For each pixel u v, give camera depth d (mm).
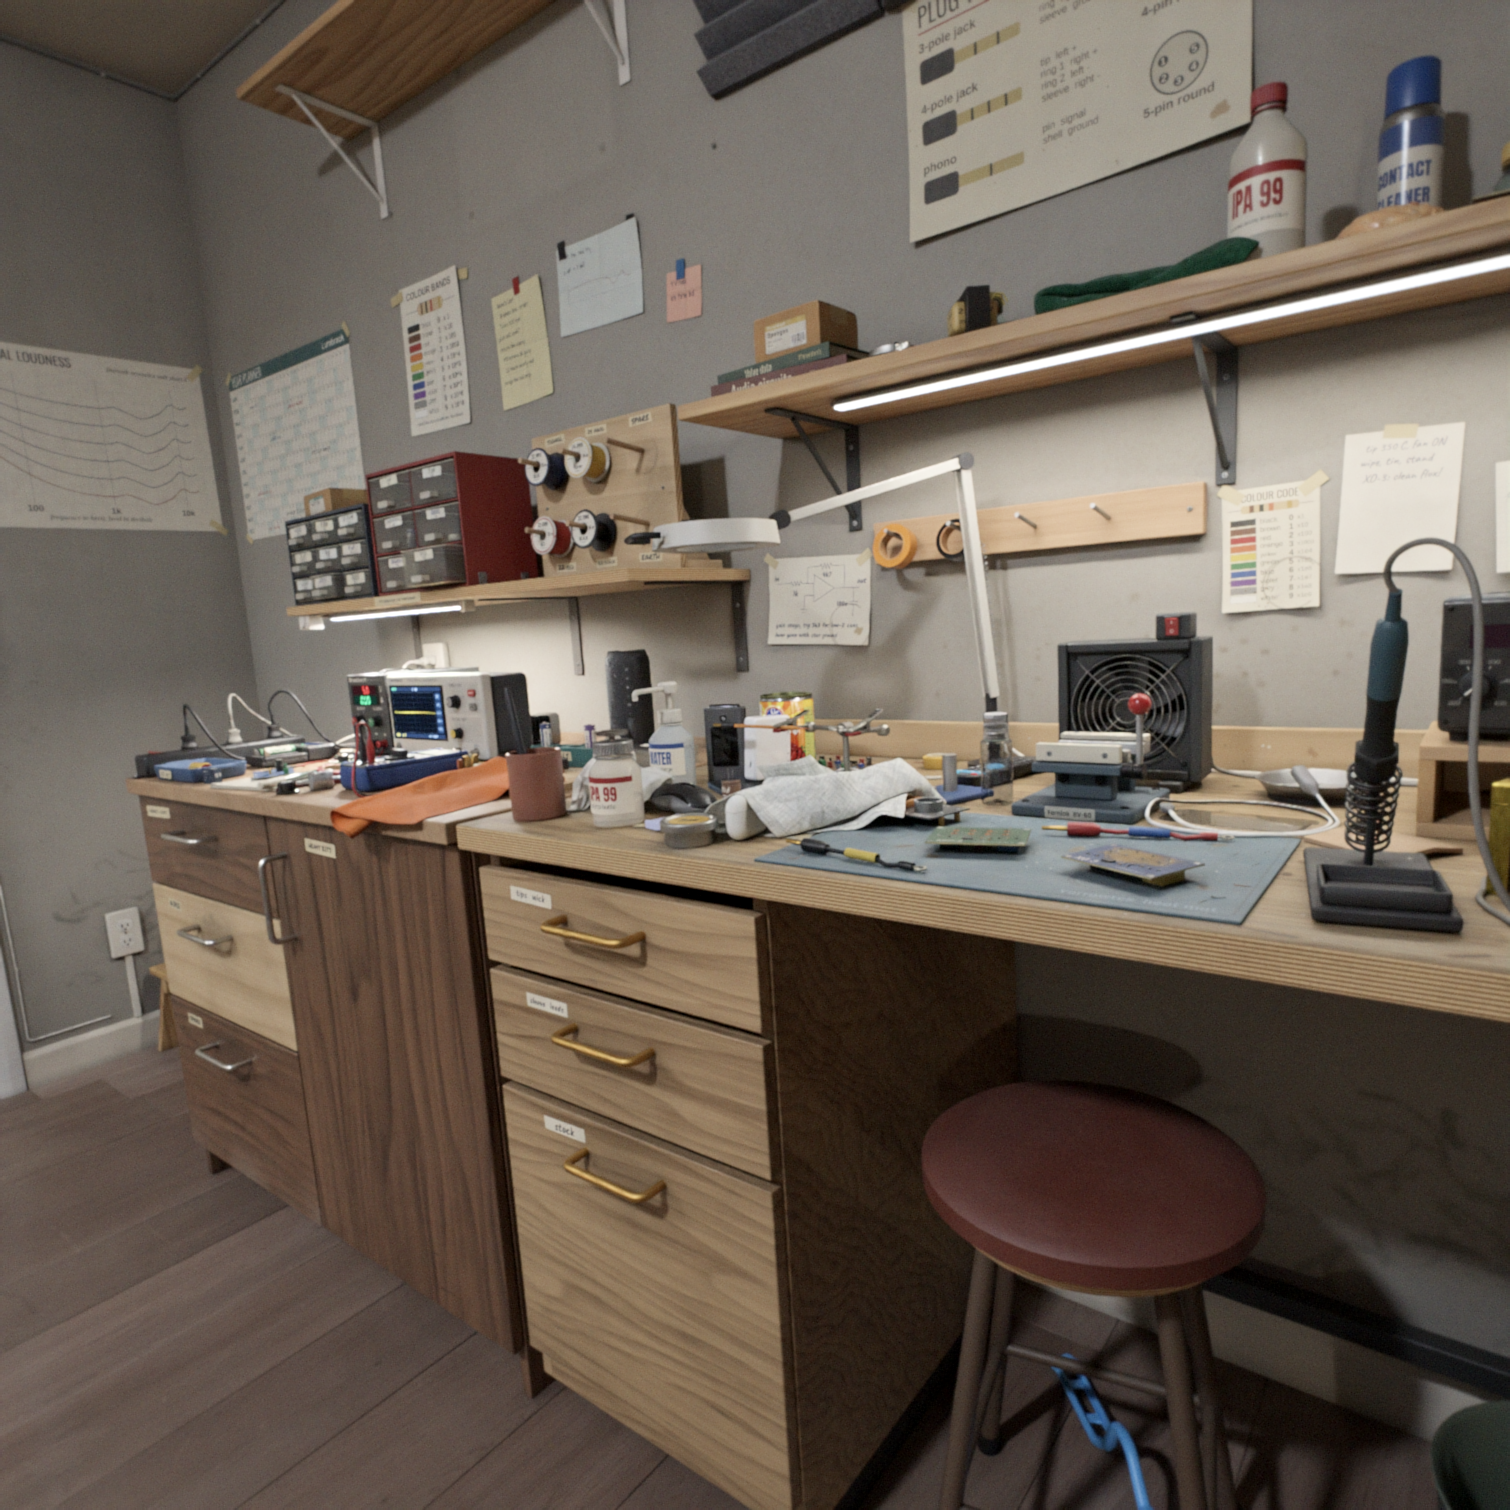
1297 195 879
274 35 2157
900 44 1280
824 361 1212
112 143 2367
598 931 1015
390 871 1256
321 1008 1440
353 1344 1403
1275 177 876
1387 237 801
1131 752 990
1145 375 1158
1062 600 1262
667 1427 1076
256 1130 1665
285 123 2184
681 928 937
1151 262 1135
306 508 1946
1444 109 952
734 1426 1005
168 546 2507
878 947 1054
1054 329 978
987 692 1289
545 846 1023
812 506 1170
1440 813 836
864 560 1434
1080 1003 1335
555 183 1702
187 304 2516
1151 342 999
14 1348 1438
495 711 1627
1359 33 983
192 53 2305
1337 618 1075
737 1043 915
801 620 1520
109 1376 1370
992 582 1318
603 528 1537
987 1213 836
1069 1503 1088
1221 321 945
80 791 2376
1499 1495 883
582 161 1655
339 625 2379
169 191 2471
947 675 1382
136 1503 1161
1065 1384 1226
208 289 2518
